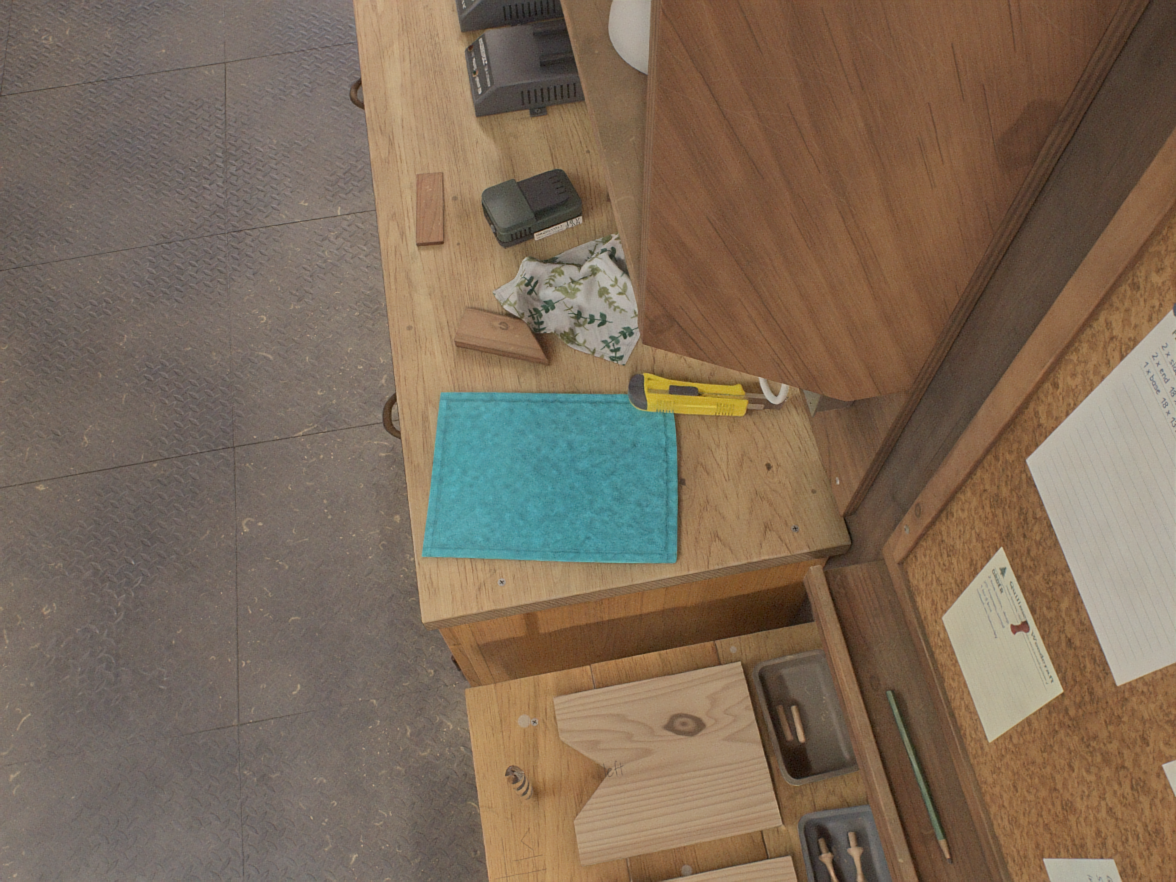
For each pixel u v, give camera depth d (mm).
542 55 1304
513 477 1091
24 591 1998
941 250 619
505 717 1116
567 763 1092
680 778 1064
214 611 1970
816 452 1101
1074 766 639
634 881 1036
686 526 1065
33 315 2305
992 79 490
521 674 1369
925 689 894
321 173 2480
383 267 1230
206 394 2197
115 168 2504
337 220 2411
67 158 2524
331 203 2436
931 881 822
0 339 2277
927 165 541
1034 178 570
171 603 1980
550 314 1190
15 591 1998
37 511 2078
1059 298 553
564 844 1054
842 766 1078
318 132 2543
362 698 1886
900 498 897
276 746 1849
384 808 1795
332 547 2026
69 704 1893
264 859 1760
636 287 650
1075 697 623
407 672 1907
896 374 761
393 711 1874
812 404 924
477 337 1162
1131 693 560
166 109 2593
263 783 1819
